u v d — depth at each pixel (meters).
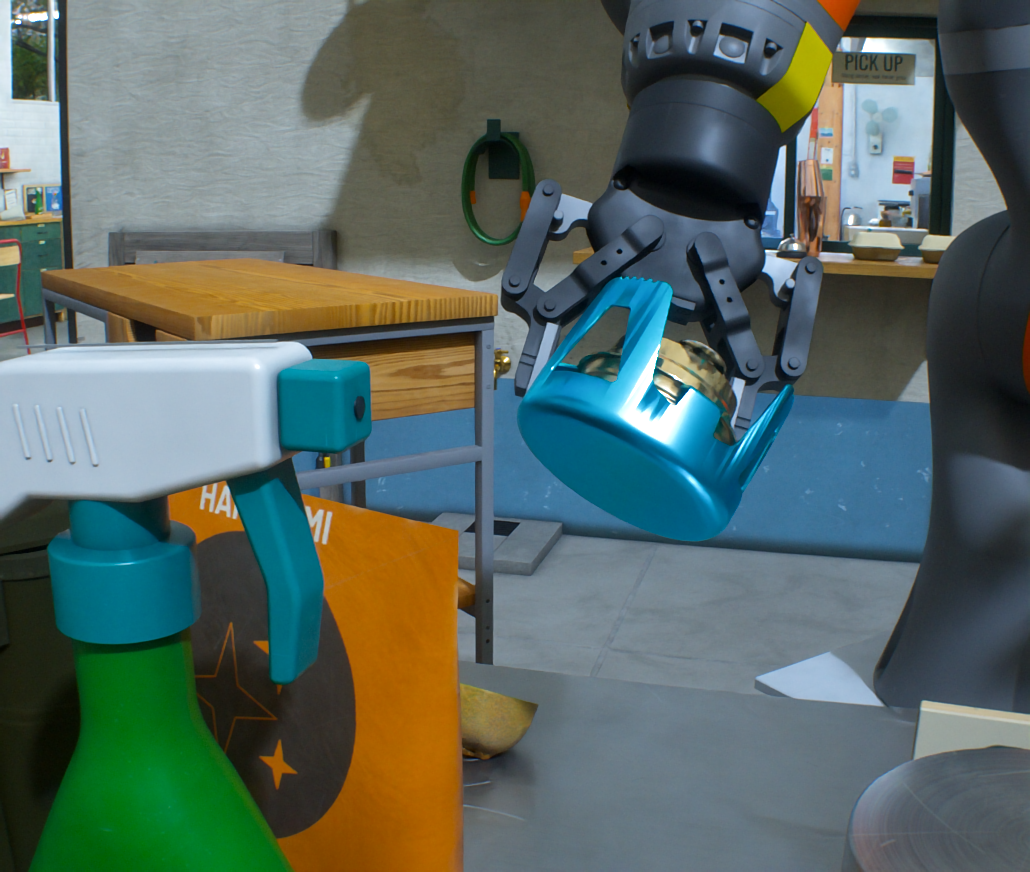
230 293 1.761
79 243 3.998
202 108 3.746
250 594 0.337
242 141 3.730
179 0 3.687
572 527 3.685
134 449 0.215
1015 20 0.760
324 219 3.705
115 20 3.772
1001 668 0.859
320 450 0.208
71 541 0.230
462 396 1.782
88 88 3.857
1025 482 0.867
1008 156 0.797
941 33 0.826
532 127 3.447
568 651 2.769
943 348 0.911
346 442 0.208
